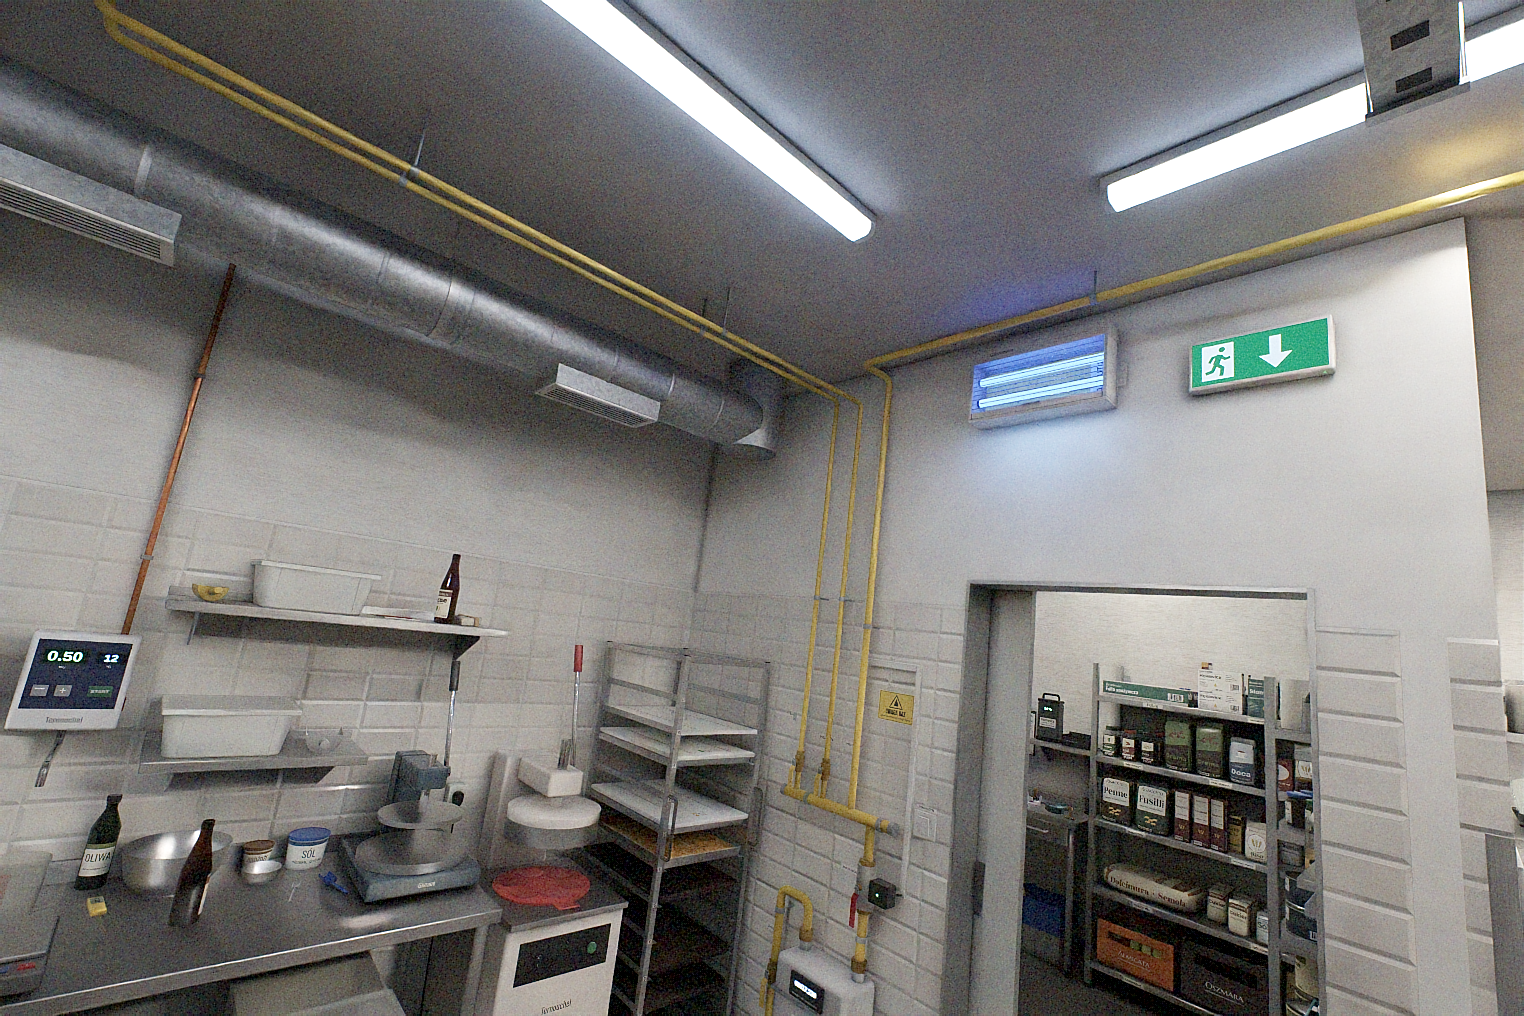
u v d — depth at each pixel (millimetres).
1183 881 3856
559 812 2389
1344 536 1586
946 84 1363
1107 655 4536
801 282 2189
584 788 2903
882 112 1454
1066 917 3971
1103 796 4000
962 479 2405
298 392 2305
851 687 2577
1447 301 1539
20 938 1465
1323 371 1660
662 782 3106
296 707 2076
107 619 1953
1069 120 1415
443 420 2633
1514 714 2239
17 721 1757
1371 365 1616
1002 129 1461
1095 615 4649
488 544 2731
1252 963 3521
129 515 1996
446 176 1862
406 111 1628
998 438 2332
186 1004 2030
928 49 1289
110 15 1230
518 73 1470
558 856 2872
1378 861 1430
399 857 2069
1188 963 3529
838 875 2439
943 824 2180
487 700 2697
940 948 2100
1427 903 1366
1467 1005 1300
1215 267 1689
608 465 3138
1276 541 1682
